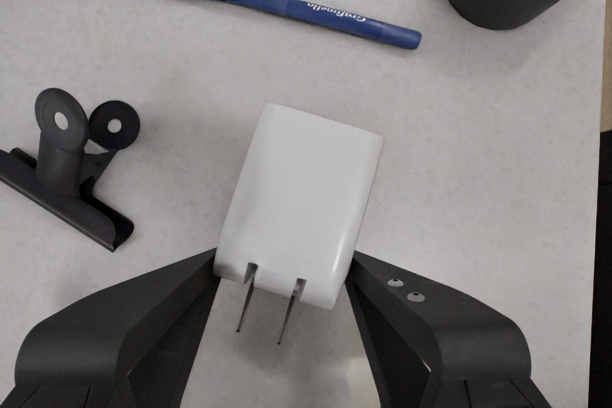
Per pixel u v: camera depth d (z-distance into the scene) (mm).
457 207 174
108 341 66
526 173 175
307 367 170
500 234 174
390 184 175
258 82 177
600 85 178
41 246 172
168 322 88
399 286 96
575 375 171
